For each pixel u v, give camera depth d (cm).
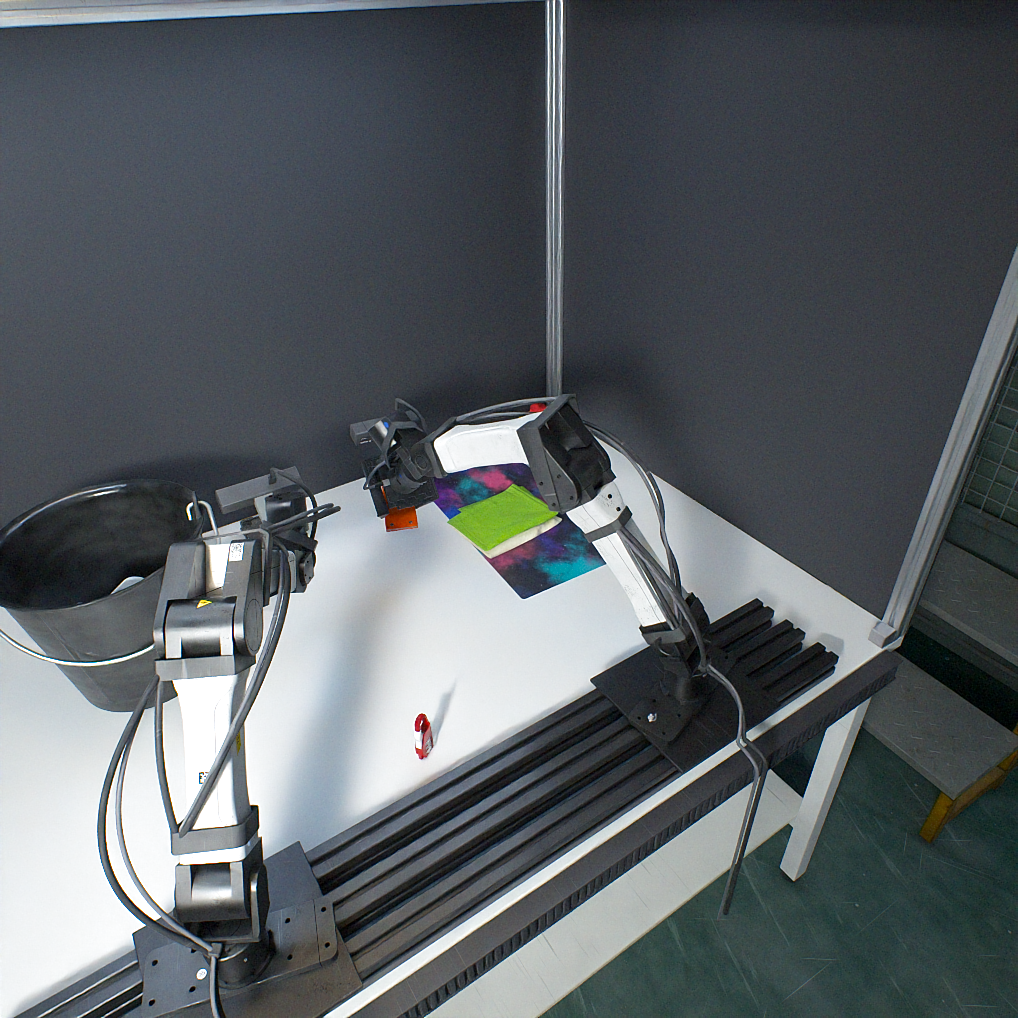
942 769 166.5
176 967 79.0
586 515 98.2
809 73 103.8
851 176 103.8
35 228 112.5
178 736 110.6
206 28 112.5
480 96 140.9
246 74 118.2
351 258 142.0
